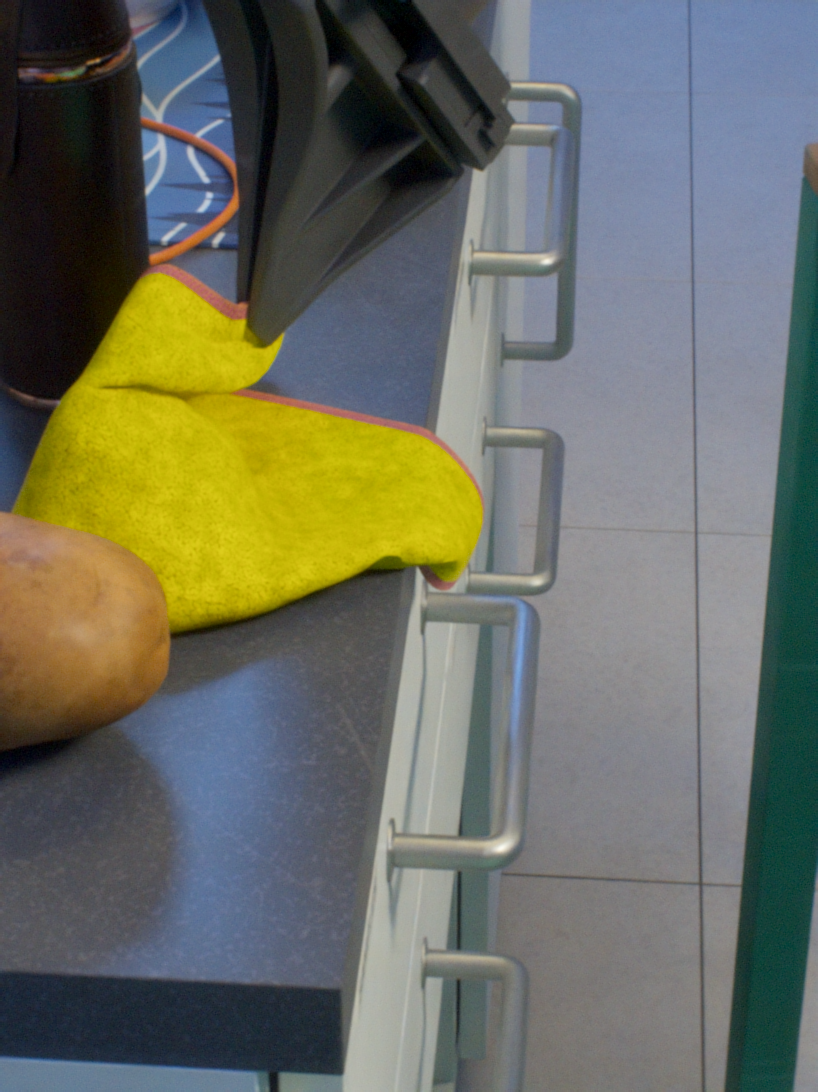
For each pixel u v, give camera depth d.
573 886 2.075
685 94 3.318
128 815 0.707
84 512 0.765
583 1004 1.965
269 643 0.771
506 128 0.803
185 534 0.767
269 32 0.774
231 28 0.772
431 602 0.916
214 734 0.736
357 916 0.686
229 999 0.656
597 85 3.341
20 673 0.681
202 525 0.771
